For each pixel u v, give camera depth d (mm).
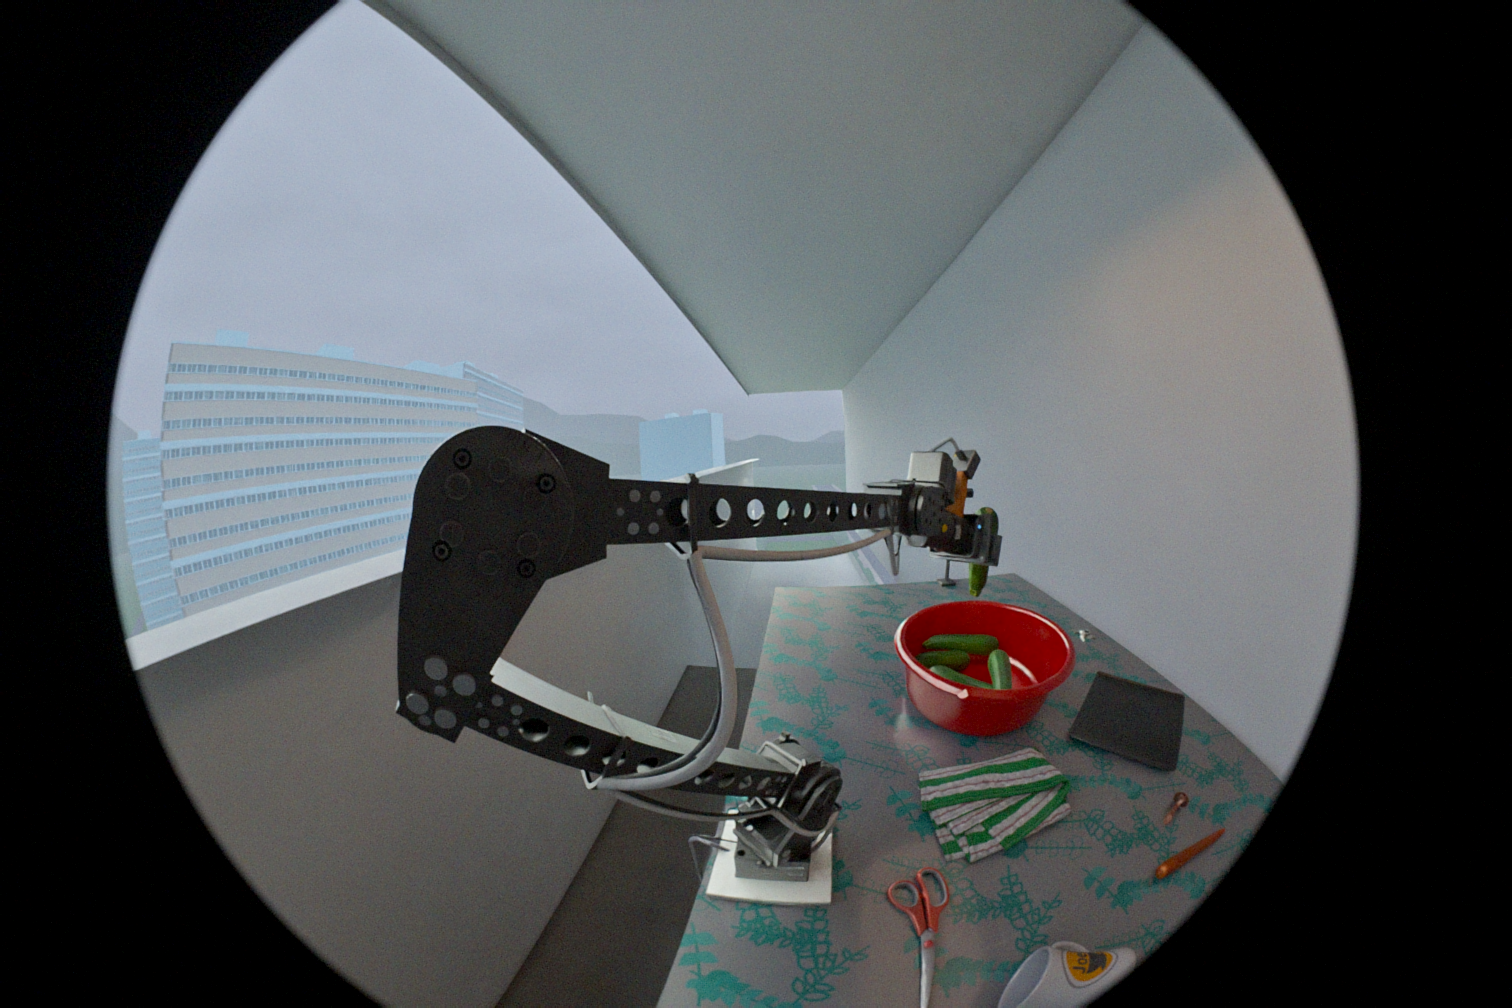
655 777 137
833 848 305
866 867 262
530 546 118
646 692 1442
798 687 713
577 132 654
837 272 1780
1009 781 303
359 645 323
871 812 356
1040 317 905
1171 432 414
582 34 297
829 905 214
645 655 1483
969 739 449
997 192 831
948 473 410
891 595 1155
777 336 3020
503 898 341
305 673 206
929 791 350
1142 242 333
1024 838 210
